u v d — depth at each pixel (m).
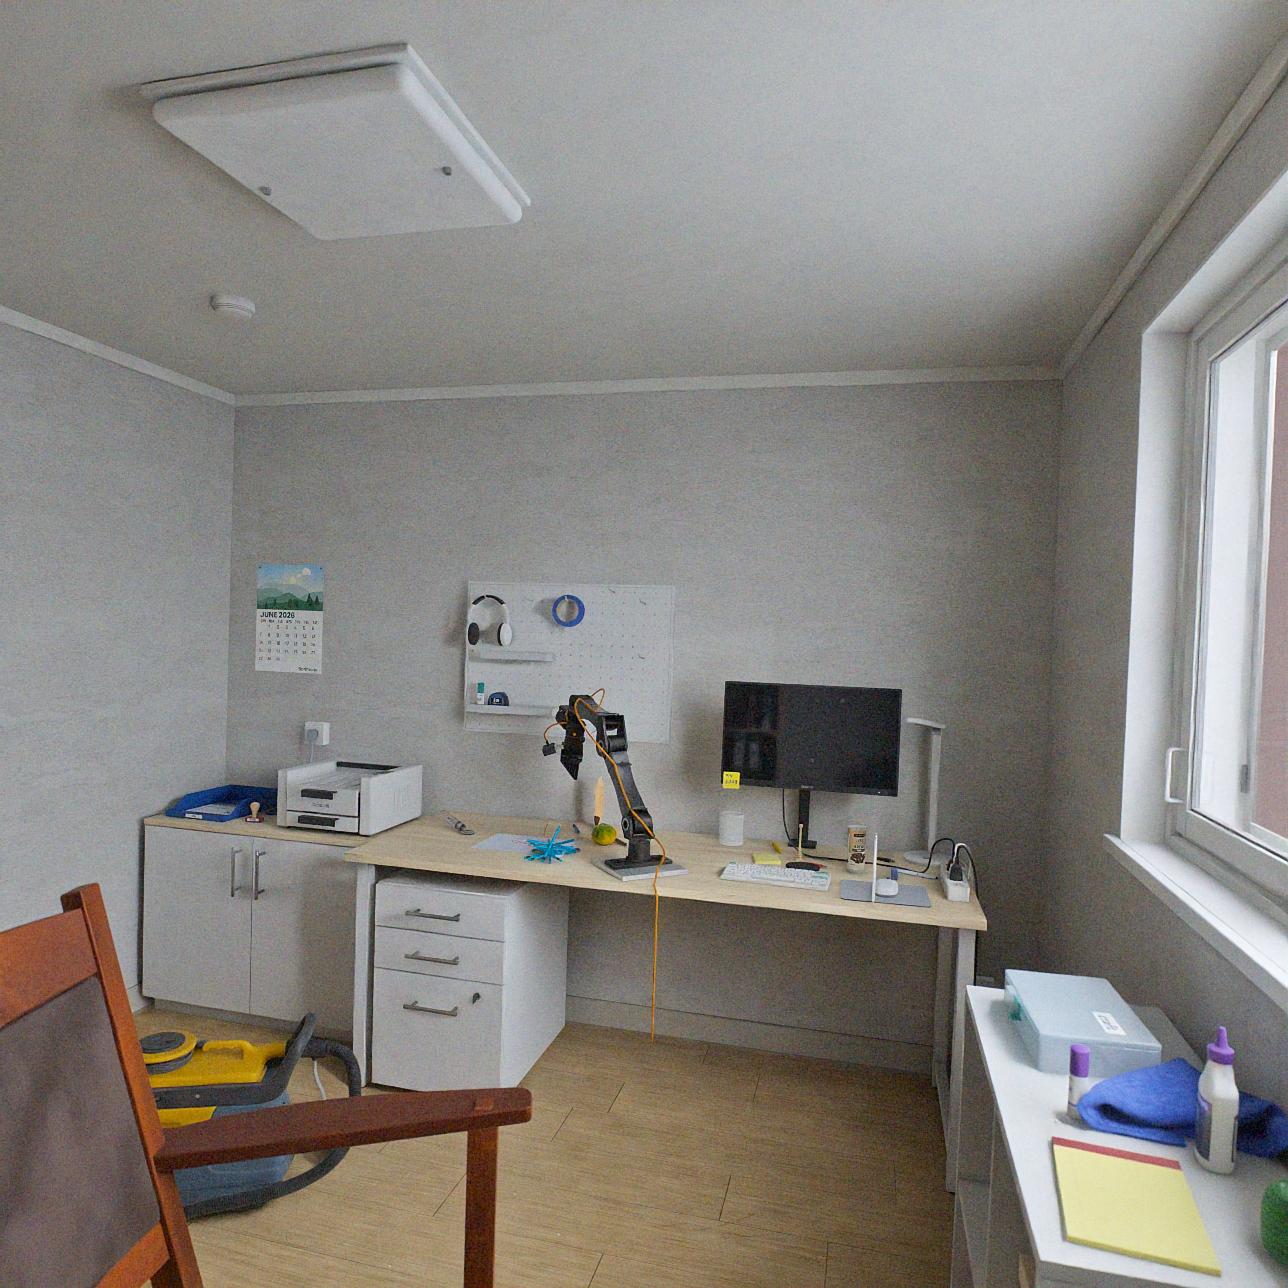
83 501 2.850
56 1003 1.139
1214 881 1.617
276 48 1.353
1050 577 2.778
